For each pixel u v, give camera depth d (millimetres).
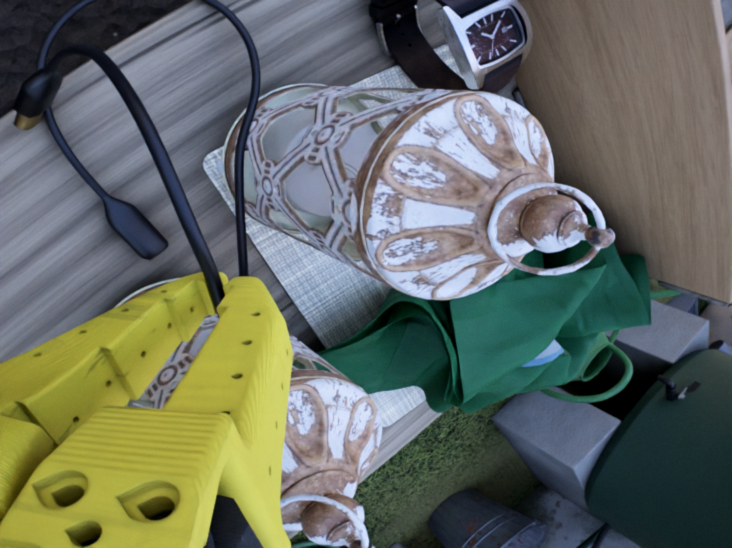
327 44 219
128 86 105
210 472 50
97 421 59
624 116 241
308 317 271
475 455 1542
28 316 196
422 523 1557
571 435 1336
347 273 273
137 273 215
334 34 219
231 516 53
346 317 285
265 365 86
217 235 228
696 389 1204
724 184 227
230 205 224
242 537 51
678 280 311
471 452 1520
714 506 1042
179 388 80
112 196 197
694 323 1412
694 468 1111
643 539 1220
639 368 1529
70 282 201
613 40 209
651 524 1173
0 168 171
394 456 1314
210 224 224
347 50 225
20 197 179
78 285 203
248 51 189
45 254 191
